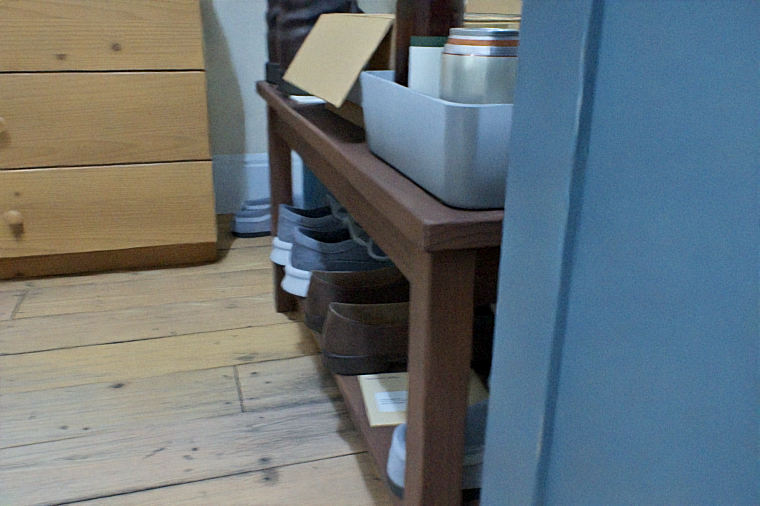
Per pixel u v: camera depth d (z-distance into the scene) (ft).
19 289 4.773
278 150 4.106
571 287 1.109
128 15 4.401
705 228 0.815
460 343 1.720
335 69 2.392
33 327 4.224
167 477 2.914
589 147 1.028
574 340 1.113
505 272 1.274
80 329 4.209
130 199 4.789
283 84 3.352
